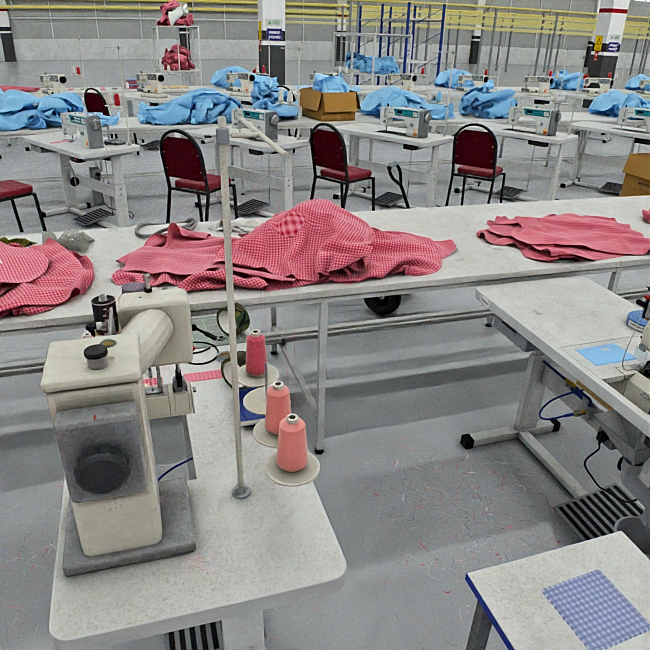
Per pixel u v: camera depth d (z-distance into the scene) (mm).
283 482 1048
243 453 1421
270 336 3096
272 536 1191
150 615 1019
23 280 2077
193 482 1325
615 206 3429
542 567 1207
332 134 5113
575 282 2453
